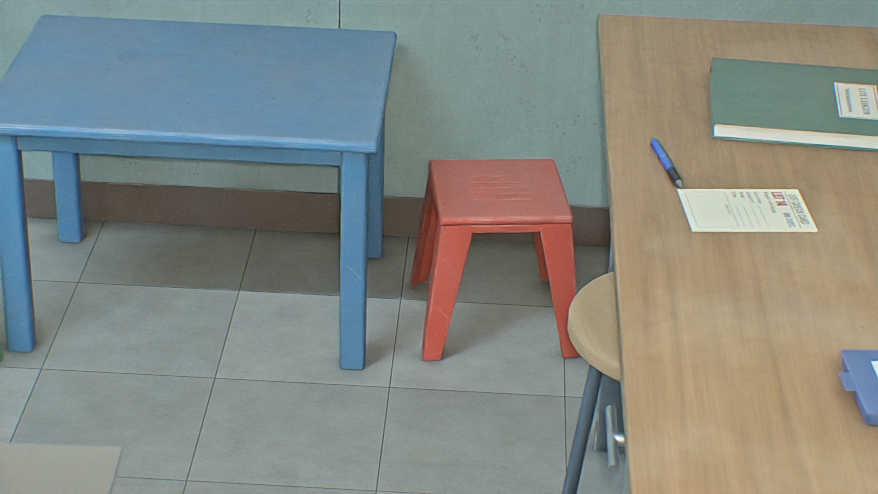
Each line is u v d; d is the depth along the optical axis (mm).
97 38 3451
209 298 3538
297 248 3715
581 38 3558
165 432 3155
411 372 3339
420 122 3655
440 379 3322
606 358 2536
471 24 3555
